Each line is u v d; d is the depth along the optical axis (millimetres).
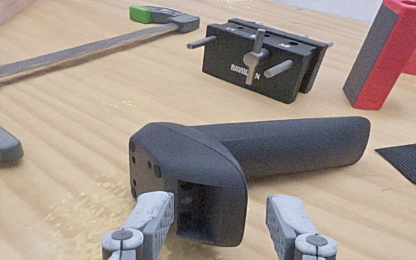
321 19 632
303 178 261
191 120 313
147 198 138
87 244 196
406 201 251
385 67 326
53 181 235
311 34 554
